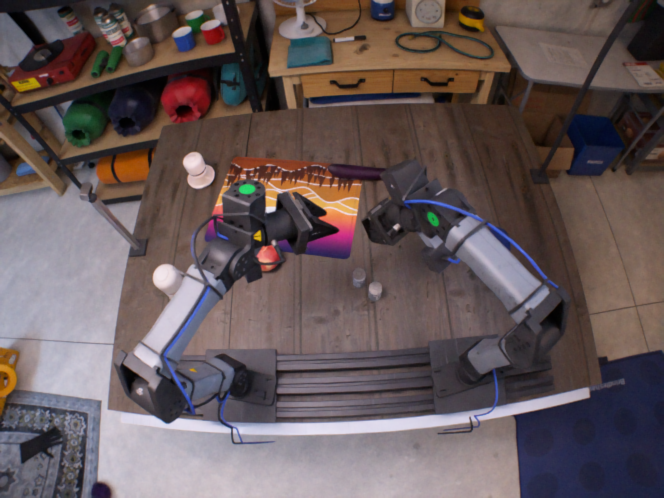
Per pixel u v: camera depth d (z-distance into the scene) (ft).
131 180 6.645
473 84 4.834
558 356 3.004
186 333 1.773
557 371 2.943
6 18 4.588
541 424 4.691
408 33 4.691
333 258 3.596
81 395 5.291
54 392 5.310
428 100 5.422
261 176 4.080
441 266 2.253
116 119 5.073
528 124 6.594
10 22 4.636
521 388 2.819
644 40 4.599
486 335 3.015
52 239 6.772
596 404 4.688
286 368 3.029
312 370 3.049
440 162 4.038
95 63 4.301
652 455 4.237
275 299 3.447
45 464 4.752
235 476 4.722
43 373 5.469
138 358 1.734
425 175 2.091
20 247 6.758
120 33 4.419
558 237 3.541
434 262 2.227
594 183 6.570
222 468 4.778
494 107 4.417
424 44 4.605
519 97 6.473
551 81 4.524
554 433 4.586
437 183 2.063
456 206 1.886
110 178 6.531
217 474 4.736
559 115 6.686
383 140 4.221
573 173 6.611
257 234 2.165
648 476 4.123
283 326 3.328
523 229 3.609
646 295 5.419
